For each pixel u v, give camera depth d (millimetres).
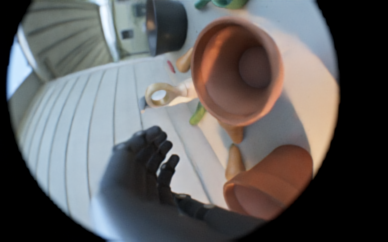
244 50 152
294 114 83
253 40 102
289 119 92
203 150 359
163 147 142
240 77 177
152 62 920
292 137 82
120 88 620
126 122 438
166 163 133
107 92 579
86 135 345
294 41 68
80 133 345
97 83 638
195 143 384
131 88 621
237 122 91
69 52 1185
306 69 60
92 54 2117
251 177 68
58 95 497
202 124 393
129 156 63
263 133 143
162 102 212
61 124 346
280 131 107
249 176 72
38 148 173
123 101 536
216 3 146
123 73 756
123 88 620
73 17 1094
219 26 95
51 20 558
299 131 71
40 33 428
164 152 137
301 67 67
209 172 289
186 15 306
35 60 383
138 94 591
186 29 332
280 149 90
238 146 213
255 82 148
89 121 403
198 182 259
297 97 79
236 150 201
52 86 568
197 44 134
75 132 342
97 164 266
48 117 343
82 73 727
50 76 707
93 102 501
